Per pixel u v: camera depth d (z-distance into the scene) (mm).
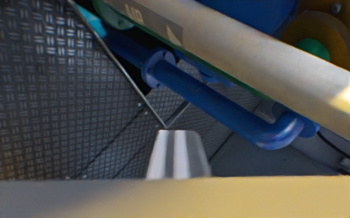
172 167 60
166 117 1362
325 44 461
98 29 982
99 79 933
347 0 439
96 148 1111
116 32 960
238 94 1873
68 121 935
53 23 730
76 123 965
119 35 950
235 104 766
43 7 693
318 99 144
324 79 142
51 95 836
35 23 699
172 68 851
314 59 150
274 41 159
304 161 2006
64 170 1049
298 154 2023
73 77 857
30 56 732
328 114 144
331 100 140
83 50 832
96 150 1117
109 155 1196
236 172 2074
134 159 1359
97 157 1146
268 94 168
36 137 880
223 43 168
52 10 711
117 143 1191
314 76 144
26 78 756
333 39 442
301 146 2090
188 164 62
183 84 820
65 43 781
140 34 1634
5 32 663
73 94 890
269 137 705
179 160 64
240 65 166
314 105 147
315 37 463
